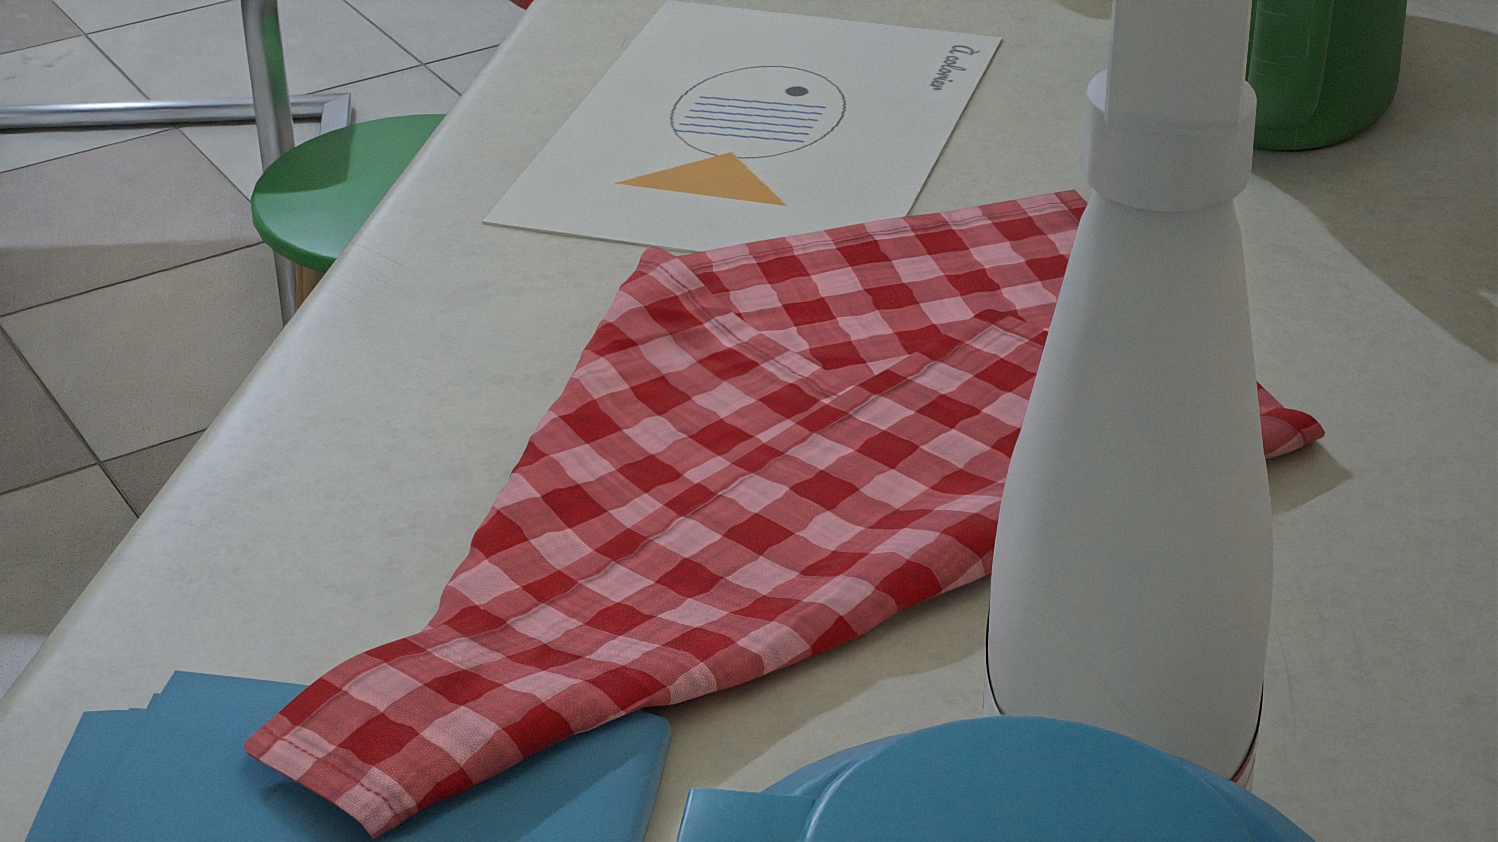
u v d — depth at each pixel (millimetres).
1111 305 509
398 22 2999
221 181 2656
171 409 2277
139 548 749
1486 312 855
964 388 814
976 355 831
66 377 2326
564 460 772
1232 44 455
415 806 628
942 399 808
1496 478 771
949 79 1014
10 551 2093
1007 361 828
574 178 945
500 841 627
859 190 934
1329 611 715
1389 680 689
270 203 2012
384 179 2042
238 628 715
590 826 628
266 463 787
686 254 897
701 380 820
